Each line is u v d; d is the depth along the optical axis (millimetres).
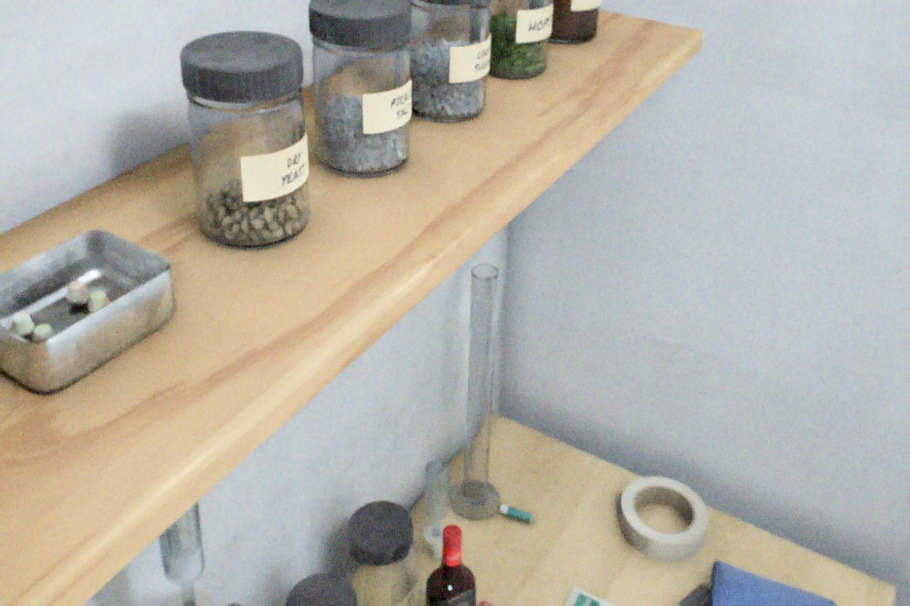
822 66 982
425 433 1191
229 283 528
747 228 1092
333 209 609
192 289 521
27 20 549
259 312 505
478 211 616
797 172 1037
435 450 1232
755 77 1024
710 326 1164
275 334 488
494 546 1152
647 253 1173
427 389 1165
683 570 1134
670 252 1156
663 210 1140
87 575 362
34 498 383
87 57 596
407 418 1135
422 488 1225
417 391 1141
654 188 1135
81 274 513
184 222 586
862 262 1035
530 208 1241
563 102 790
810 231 1054
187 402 439
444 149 698
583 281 1239
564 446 1312
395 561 964
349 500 1054
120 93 627
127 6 614
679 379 1216
